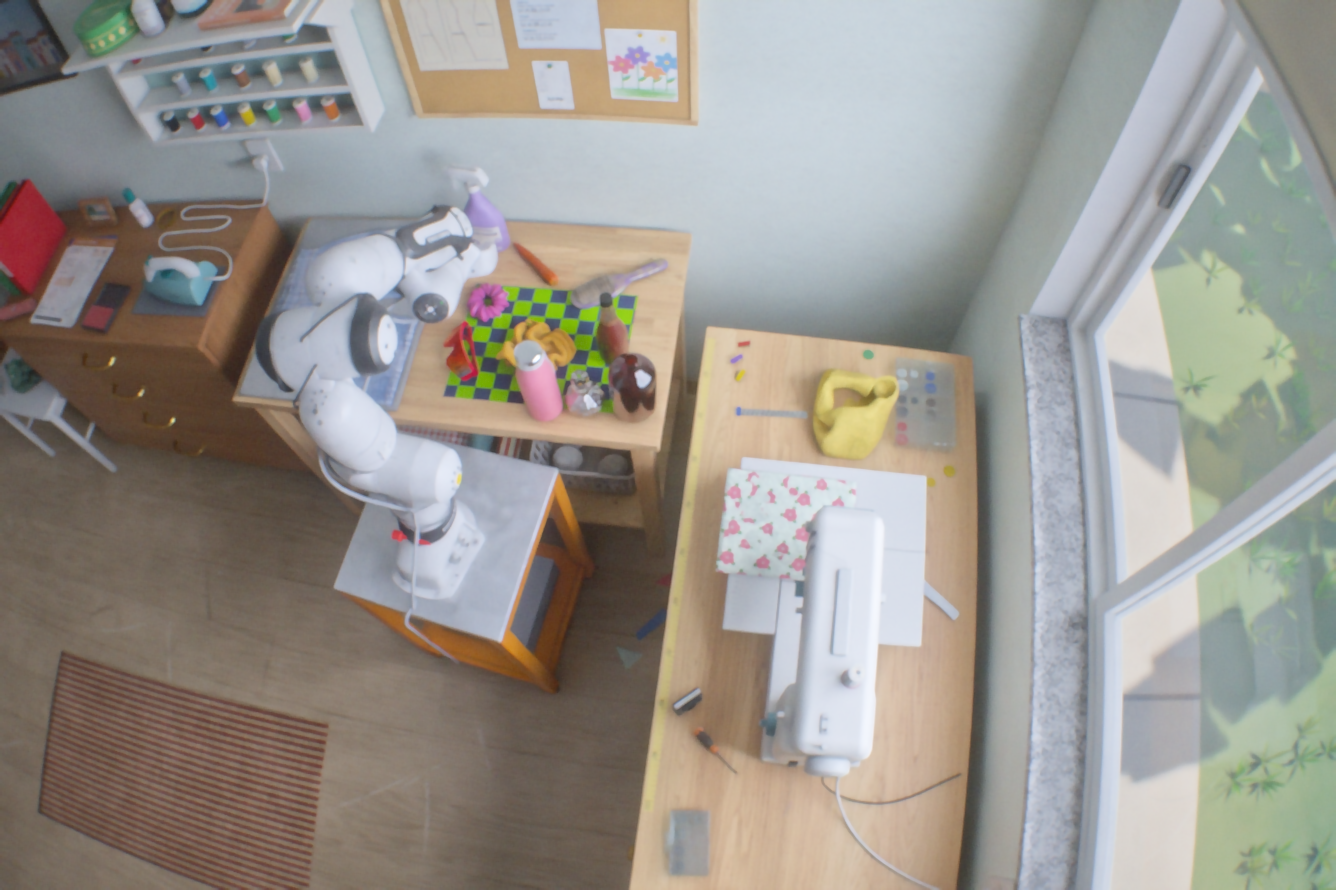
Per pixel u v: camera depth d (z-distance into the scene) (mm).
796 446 1736
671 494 2512
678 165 1755
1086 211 1280
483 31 1431
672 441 2587
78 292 1827
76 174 1858
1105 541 1342
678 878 1368
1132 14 1025
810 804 1425
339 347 1090
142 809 2042
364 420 1177
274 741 2169
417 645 2142
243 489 2530
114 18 1188
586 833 2085
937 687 1513
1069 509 1389
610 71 1509
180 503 2508
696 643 1562
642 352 1791
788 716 1244
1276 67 628
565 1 1357
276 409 1773
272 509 2499
